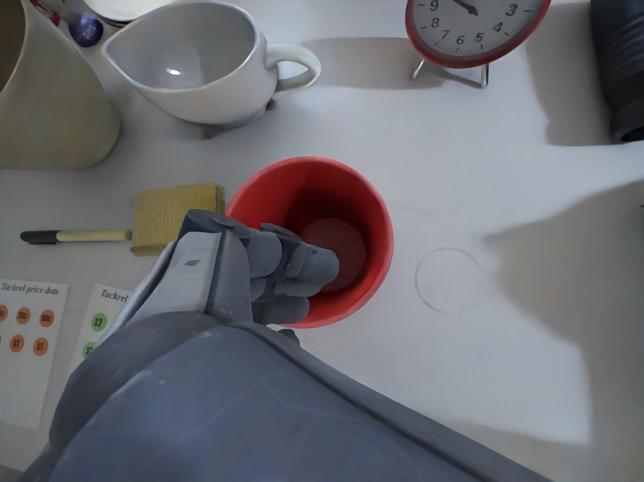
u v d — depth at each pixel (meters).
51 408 0.269
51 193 0.312
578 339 0.207
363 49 0.277
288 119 0.278
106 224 0.293
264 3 0.306
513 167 0.235
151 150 0.299
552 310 0.213
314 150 0.268
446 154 0.246
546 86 0.241
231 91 0.217
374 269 0.163
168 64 0.270
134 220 0.264
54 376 0.274
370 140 0.260
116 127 0.301
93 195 0.302
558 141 0.232
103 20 0.314
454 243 0.233
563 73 0.241
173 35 0.252
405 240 0.240
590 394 0.200
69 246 0.297
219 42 0.261
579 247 0.217
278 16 0.300
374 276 0.150
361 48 0.277
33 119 0.217
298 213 0.224
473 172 0.239
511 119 0.241
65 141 0.246
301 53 0.210
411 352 0.224
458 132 0.247
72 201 0.306
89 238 0.280
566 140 0.231
